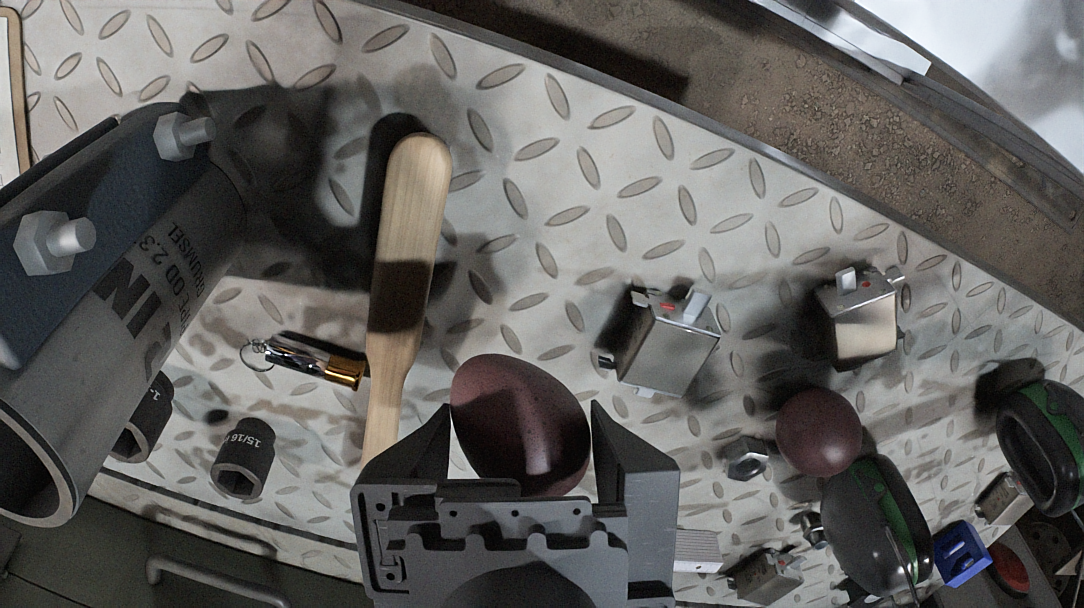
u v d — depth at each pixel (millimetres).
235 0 254
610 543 190
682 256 343
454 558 188
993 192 1245
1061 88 311
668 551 215
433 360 380
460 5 1023
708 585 551
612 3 1028
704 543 483
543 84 287
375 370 336
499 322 365
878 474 413
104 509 461
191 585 451
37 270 158
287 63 274
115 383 195
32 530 407
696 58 1087
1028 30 291
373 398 348
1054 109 320
